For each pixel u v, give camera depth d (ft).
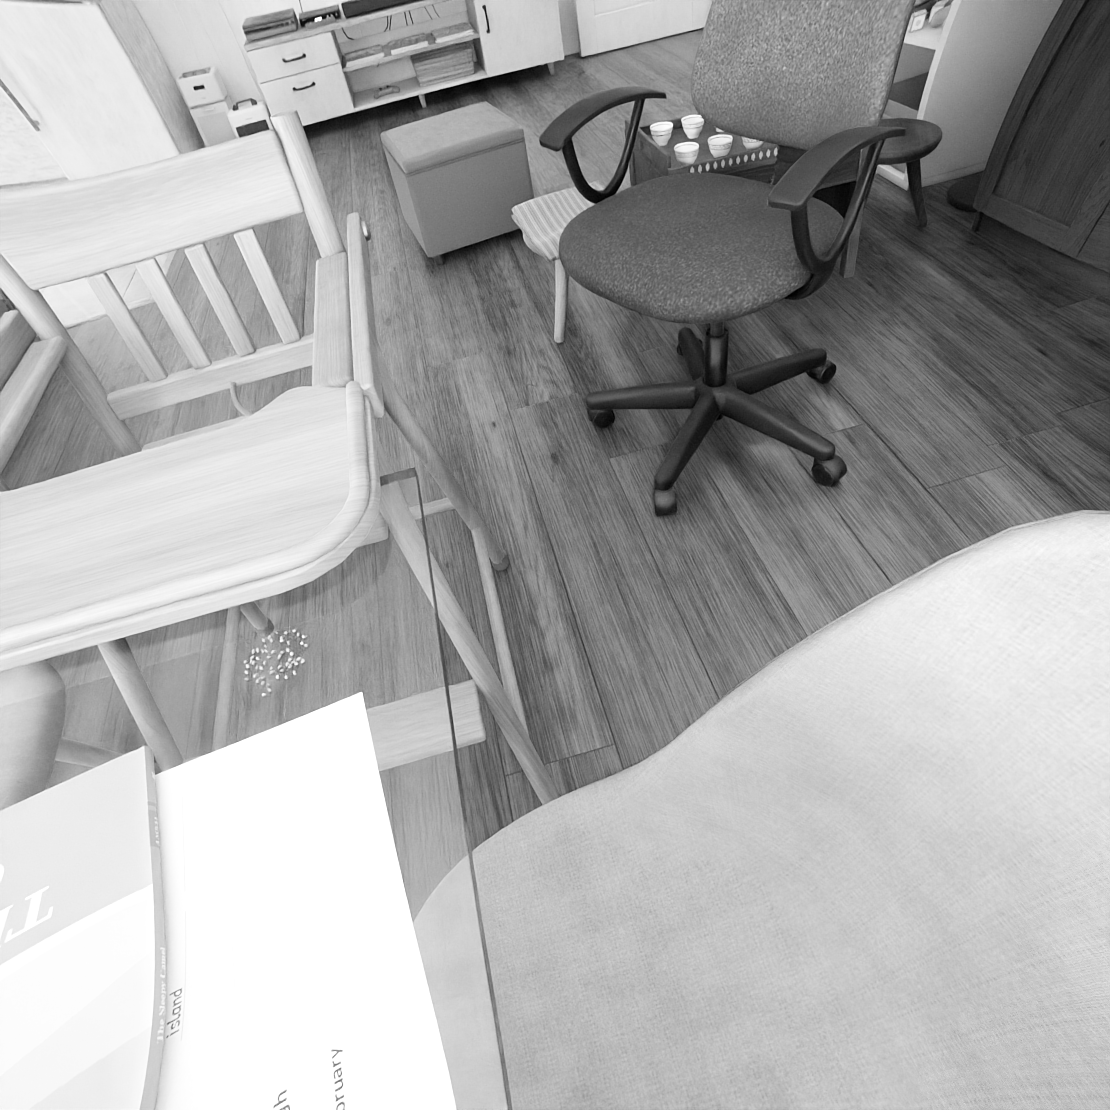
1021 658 1.125
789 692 1.498
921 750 1.336
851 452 4.947
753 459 5.061
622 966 1.767
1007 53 6.825
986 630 1.154
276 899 1.045
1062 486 4.426
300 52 11.706
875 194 7.591
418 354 6.820
